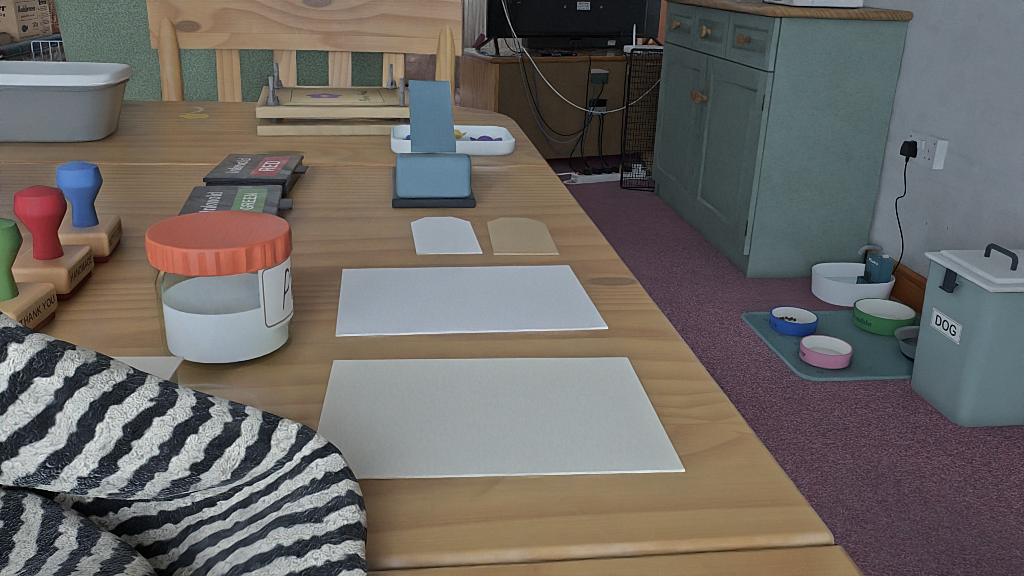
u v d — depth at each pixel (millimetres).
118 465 246
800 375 2146
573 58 4006
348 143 936
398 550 292
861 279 2705
